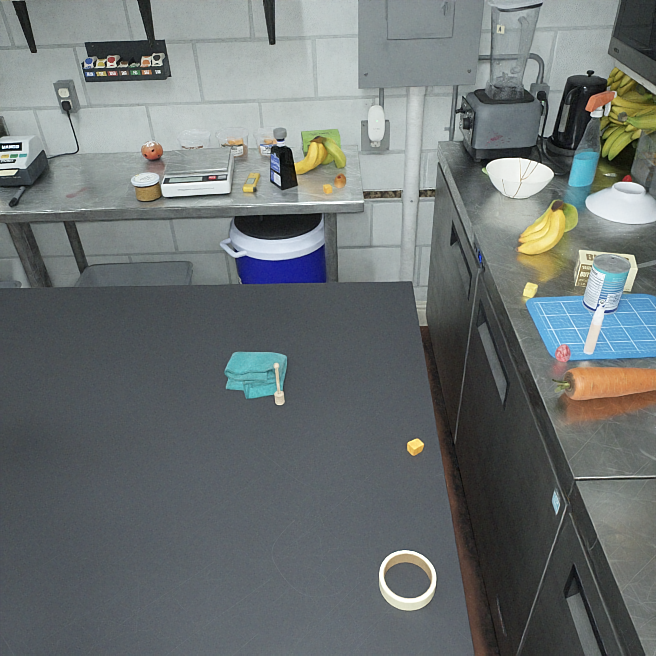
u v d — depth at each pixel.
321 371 1.397
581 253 1.433
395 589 0.972
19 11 1.965
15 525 1.091
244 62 2.085
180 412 1.305
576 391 1.102
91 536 1.068
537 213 1.735
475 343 1.705
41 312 1.621
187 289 1.687
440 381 2.318
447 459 2.138
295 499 1.117
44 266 2.498
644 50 1.581
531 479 1.232
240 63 2.087
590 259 1.410
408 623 0.928
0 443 1.250
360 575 0.993
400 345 1.463
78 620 0.948
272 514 1.092
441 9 1.886
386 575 0.992
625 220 1.665
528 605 1.275
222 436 1.246
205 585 0.988
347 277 2.616
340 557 1.020
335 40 2.045
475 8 1.887
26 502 1.130
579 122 1.998
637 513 0.937
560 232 1.525
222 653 0.901
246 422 1.275
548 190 1.853
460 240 1.872
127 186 1.978
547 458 1.132
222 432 1.255
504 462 1.433
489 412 1.565
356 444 1.218
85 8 1.982
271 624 0.934
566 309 1.359
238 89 2.139
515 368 1.328
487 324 1.555
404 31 1.925
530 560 1.253
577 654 1.010
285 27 2.019
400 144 2.262
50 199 1.917
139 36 2.033
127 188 1.965
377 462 1.179
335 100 2.165
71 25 2.013
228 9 1.985
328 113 2.193
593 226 1.665
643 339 1.267
